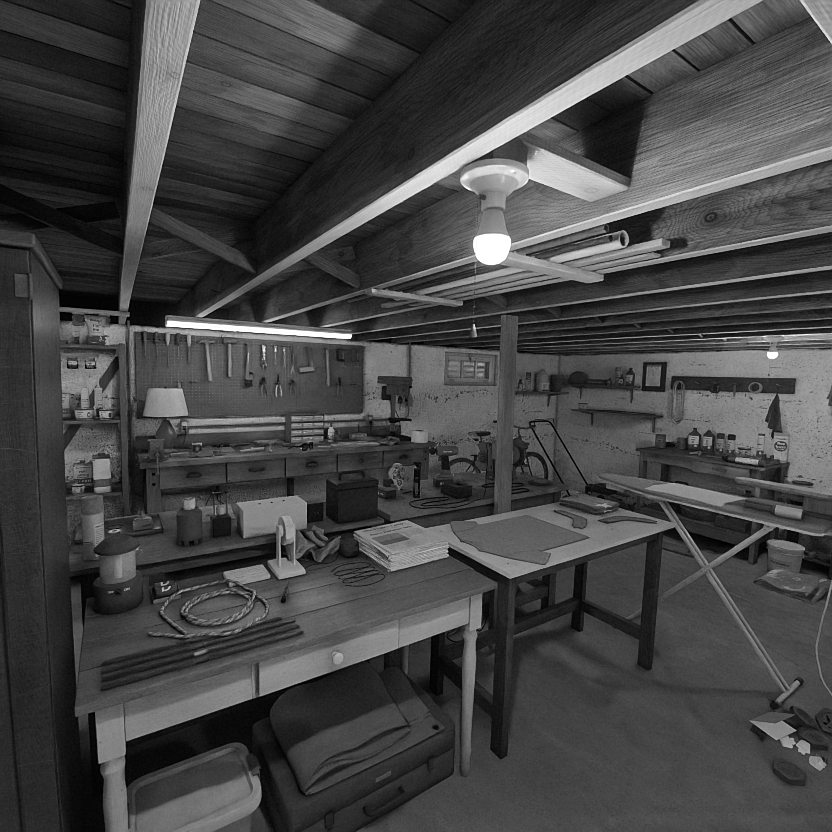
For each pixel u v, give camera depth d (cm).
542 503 281.8
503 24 59.2
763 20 65.1
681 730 198.2
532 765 178.9
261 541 180.4
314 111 92.6
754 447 429.0
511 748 187.2
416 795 163.9
